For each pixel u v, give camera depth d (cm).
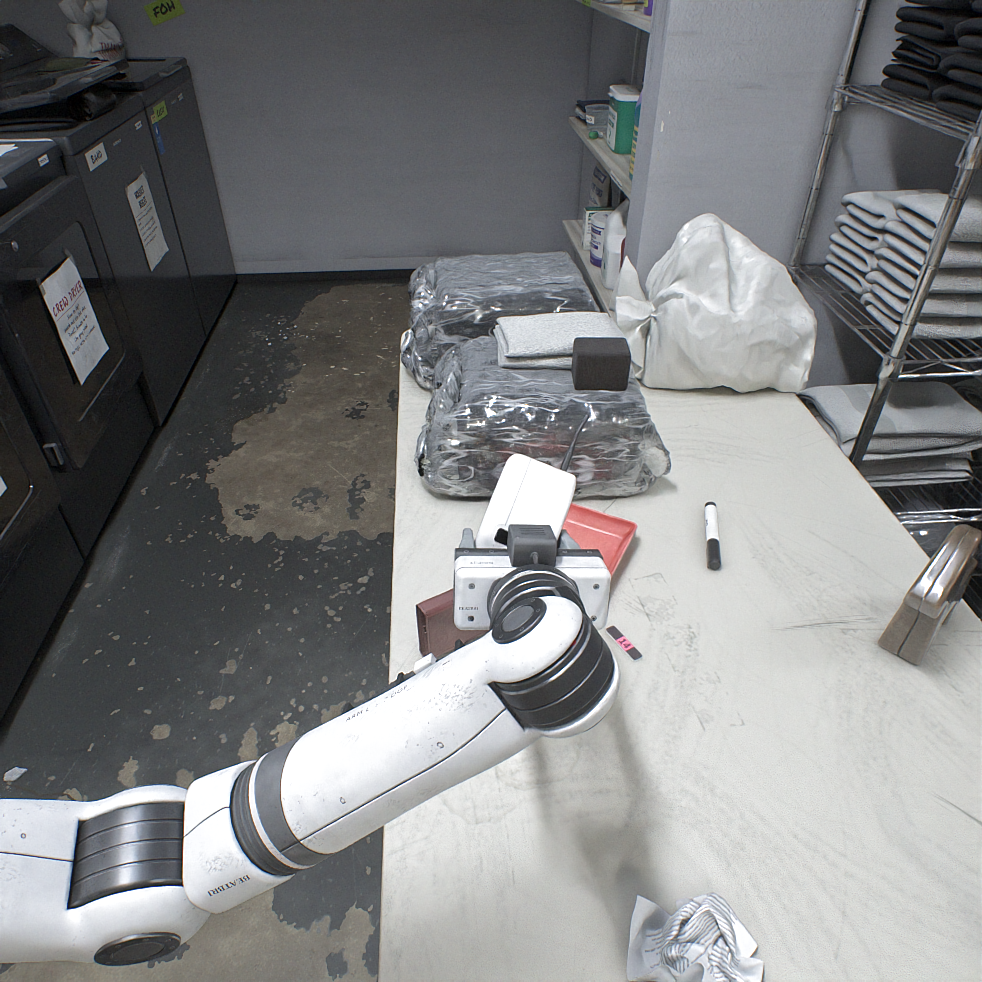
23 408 177.2
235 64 310.1
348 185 344.5
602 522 104.3
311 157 335.5
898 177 150.7
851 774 75.3
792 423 128.9
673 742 78.2
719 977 60.5
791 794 73.5
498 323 117.4
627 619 92.1
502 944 62.6
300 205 348.3
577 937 63.0
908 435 146.5
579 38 315.1
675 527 106.3
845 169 148.8
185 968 125.8
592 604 51.4
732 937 60.0
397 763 41.4
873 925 63.8
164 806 46.8
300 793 42.8
